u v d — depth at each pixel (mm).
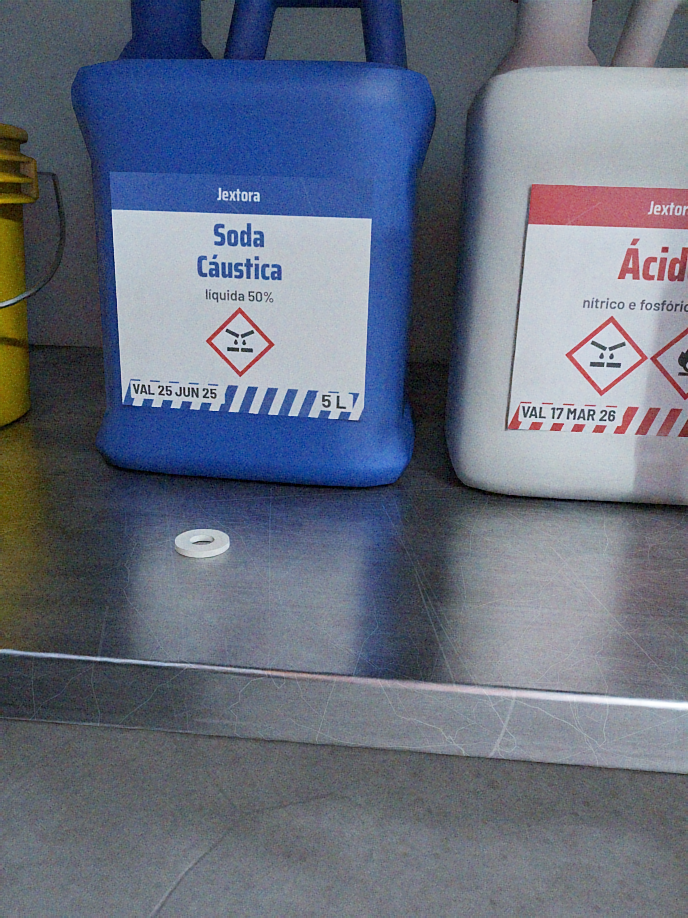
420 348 823
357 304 413
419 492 452
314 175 397
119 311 432
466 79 741
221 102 388
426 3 724
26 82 775
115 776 510
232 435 444
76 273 829
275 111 386
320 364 426
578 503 443
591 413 420
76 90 405
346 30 737
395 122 386
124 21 751
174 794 497
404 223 411
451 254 791
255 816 481
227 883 434
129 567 353
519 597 337
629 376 413
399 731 283
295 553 371
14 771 512
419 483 466
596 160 381
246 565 358
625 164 381
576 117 375
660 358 409
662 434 421
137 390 445
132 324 433
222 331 428
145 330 433
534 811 492
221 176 403
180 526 397
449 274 797
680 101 370
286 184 400
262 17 424
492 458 433
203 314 426
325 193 398
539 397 419
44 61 768
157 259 421
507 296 408
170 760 526
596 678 282
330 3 422
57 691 290
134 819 476
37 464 477
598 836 474
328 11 733
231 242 412
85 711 291
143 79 391
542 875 446
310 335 422
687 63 721
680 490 429
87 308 840
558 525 413
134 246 420
